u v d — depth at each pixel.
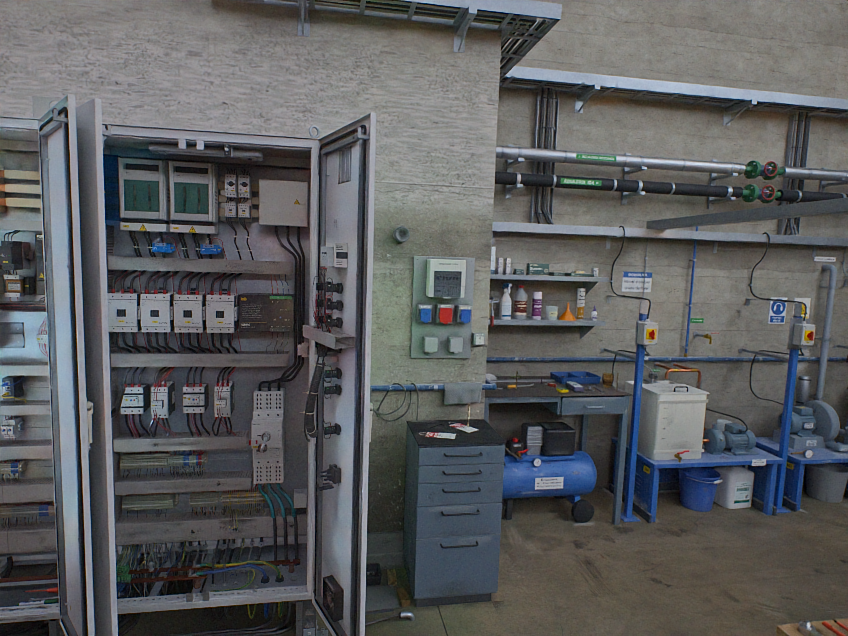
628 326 4.088
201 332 2.444
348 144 1.903
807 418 4.096
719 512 3.825
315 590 2.317
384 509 3.020
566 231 3.774
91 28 2.505
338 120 2.741
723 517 3.749
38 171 2.392
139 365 2.463
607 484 4.210
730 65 3.992
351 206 1.912
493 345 3.918
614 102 3.869
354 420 1.898
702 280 4.153
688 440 3.669
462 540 2.624
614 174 3.931
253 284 2.606
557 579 2.943
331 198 2.071
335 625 2.115
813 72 4.117
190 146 2.146
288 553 2.712
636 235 3.870
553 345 3.999
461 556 2.632
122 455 2.552
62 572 2.105
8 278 2.339
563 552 3.223
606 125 3.878
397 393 2.957
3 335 2.432
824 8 4.072
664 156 3.983
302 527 2.683
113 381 2.544
